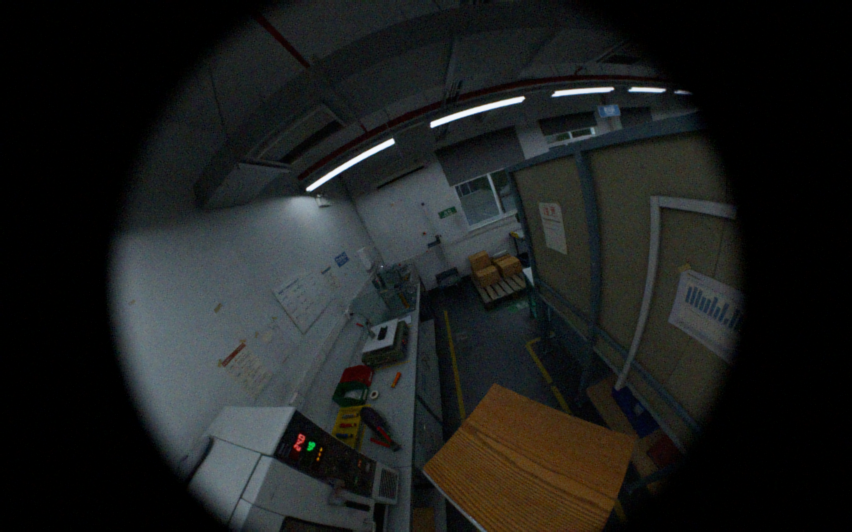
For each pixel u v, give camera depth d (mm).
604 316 702
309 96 547
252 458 259
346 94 632
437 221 3526
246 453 273
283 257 1362
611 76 1185
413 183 3252
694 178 171
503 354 1981
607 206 500
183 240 574
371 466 537
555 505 335
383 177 2997
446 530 622
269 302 1094
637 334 482
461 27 431
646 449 476
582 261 773
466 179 3206
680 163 190
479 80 1814
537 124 2740
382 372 1404
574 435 530
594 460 400
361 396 1229
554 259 1047
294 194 1718
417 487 1028
